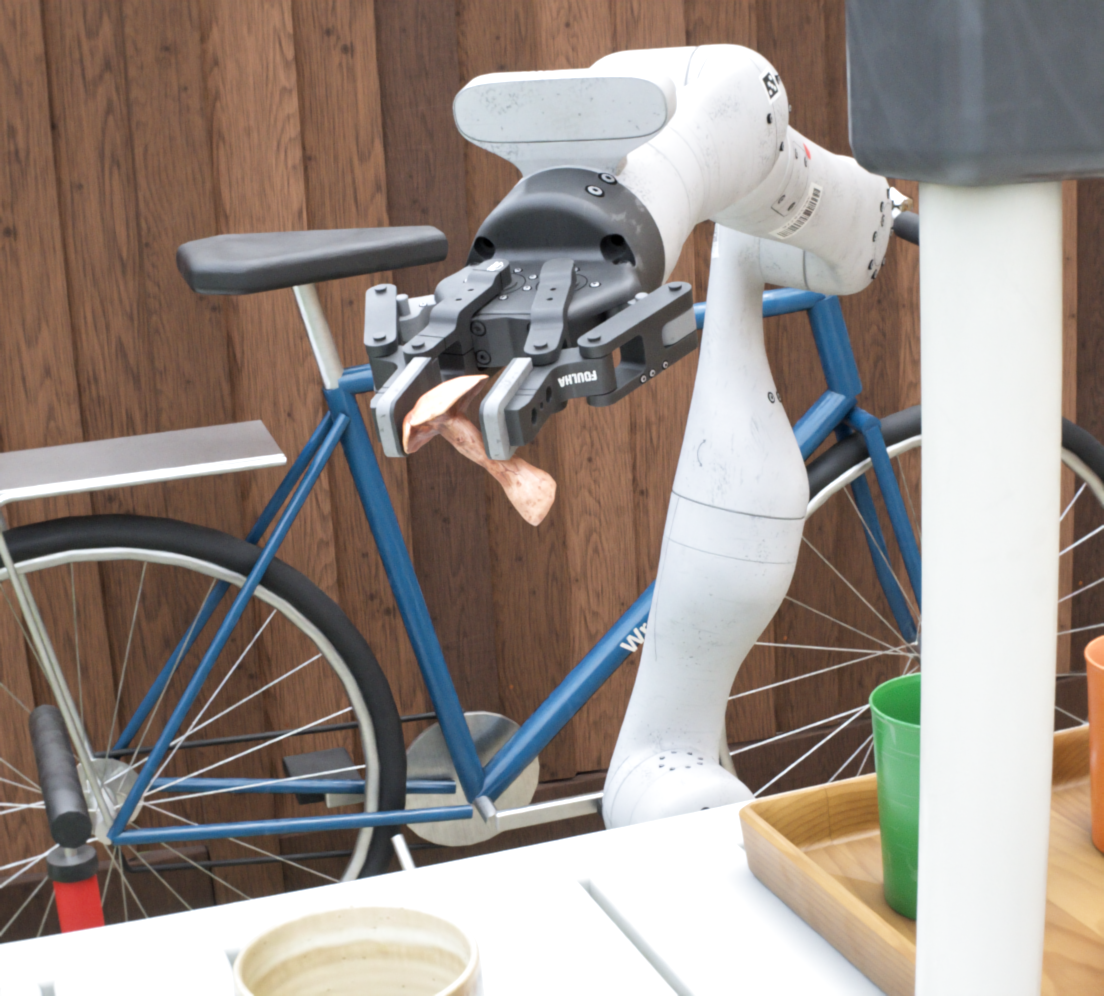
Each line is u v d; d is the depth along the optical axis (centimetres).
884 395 244.2
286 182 209.5
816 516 244.8
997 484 46.1
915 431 207.6
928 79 42.6
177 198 203.2
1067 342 252.8
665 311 64.2
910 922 79.1
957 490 46.6
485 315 66.1
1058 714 266.6
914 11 42.7
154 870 198.8
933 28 42.0
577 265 68.9
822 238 105.0
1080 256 251.6
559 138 70.8
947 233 45.1
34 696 213.7
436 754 206.4
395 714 196.0
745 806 86.0
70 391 205.9
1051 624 47.8
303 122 209.5
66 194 201.7
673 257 73.4
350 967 68.1
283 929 66.4
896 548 250.2
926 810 50.1
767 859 83.4
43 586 210.7
